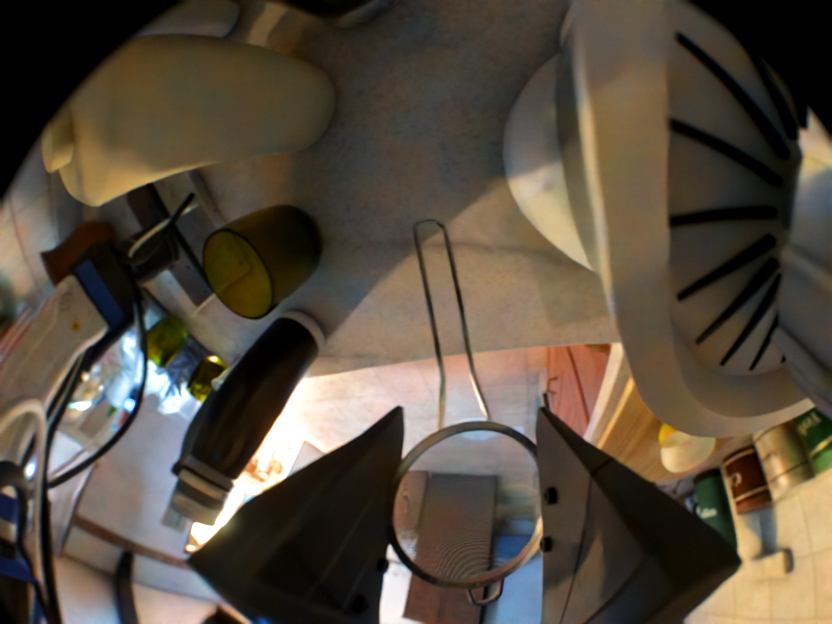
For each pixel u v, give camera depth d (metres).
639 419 0.251
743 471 0.230
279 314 0.243
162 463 1.315
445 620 1.912
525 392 1.576
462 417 1.970
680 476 0.370
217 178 0.100
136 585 0.674
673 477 0.378
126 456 0.966
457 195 0.126
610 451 0.329
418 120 0.083
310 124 0.070
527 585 2.210
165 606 0.763
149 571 0.873
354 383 1.858
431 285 0.193
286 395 0.209
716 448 0.256
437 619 1.935
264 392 0.181
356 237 0.162
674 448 0.246
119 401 0.713
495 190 0.118
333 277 0.197
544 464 0.078
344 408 2.224
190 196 0.089
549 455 0.073
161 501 1.228
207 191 0.107
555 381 0.965
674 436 0.213
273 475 3.045
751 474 0.209
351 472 0.056
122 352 0.497
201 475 0.125
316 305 0.227
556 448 0.068
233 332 0.279
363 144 0.098
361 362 0.293
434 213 0.140
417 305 0.213
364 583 0.058
